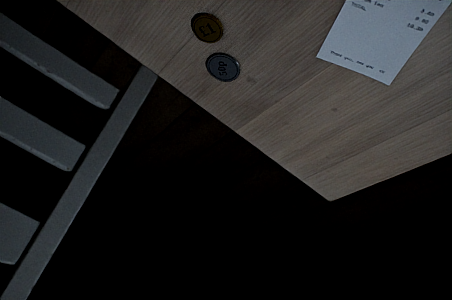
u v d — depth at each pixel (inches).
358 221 68.97
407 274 77.75
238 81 13.37
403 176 58.17
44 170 82.90
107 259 110.95
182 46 12.88
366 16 10.64
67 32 53.77
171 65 13.58
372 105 12.74
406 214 64.40
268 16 11.35
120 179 78.15
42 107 67.31
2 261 20.25
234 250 81.91
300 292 88.01
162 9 12.05
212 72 13.26
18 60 60.23
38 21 53.61
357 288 87.13
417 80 11.68
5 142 78.57
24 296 20.01
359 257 77.53
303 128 14.22
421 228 66.08
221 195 73.50
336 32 11.19
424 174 56.81
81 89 25.21
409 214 64.21
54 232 21.57
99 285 113.60
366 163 14.73
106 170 76.96
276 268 86.61
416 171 56.78
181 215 82.62
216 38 12.19
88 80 25.64
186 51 12.99
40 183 87.59
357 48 11.39
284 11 11.12
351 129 13.70
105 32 13.23
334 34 11.24
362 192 63.07
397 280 80.39
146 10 12.21
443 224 63.93
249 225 78.85
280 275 86.51
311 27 11.28
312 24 11.20
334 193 16.48
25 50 24.20
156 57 13.48
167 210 82.57
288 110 13.77
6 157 82.84
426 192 59.42
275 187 67.69
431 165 55.23
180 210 81.23
